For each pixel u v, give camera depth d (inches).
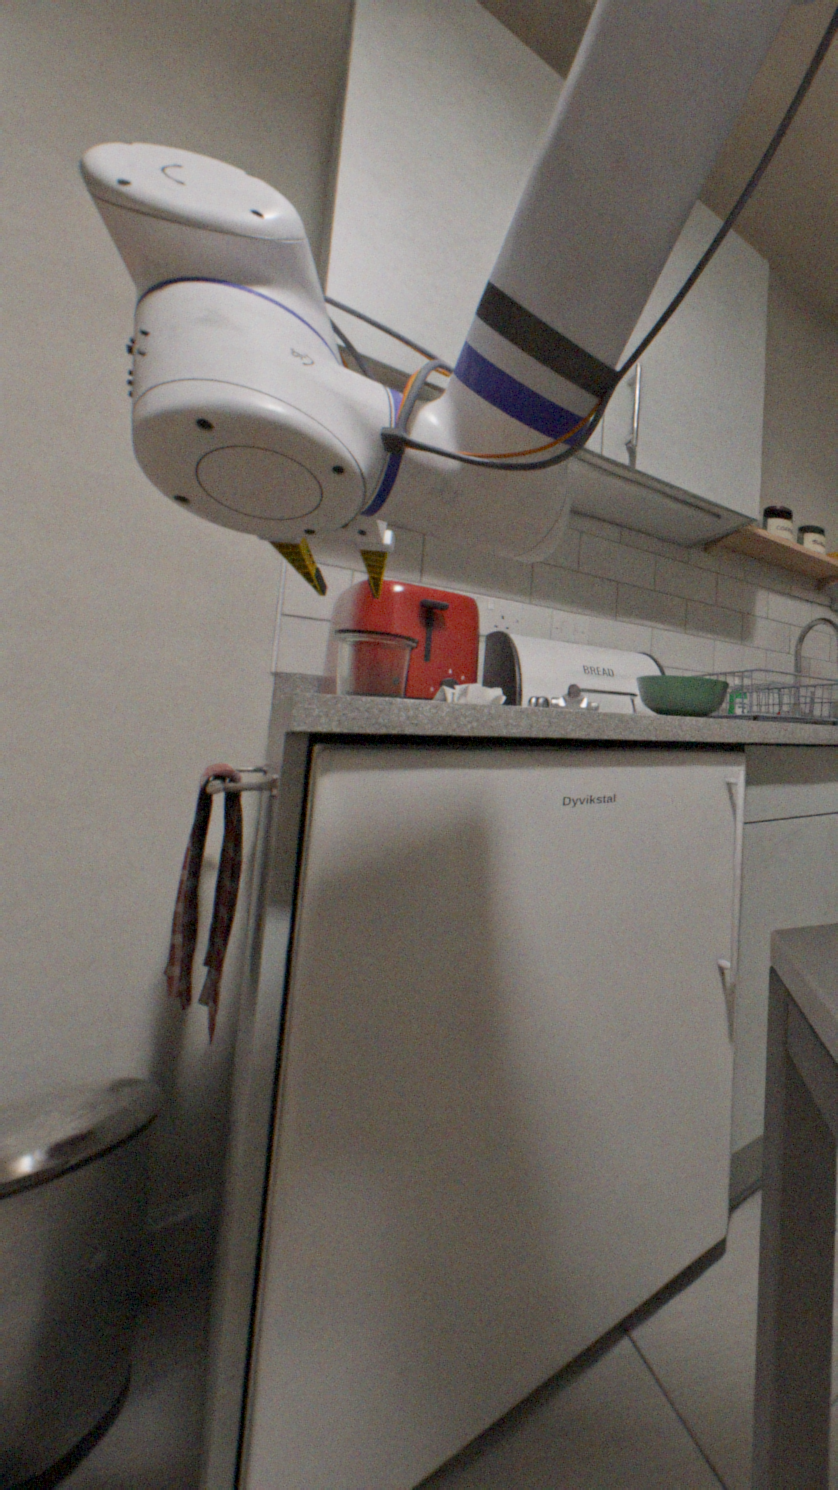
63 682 30.58
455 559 44.43
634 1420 26.66
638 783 31.24
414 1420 22.89
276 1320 20.04
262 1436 19.71
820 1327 9.06
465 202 35.15
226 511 13.25
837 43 48.87
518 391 16.36
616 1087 29.75
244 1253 21.42
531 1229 26.42
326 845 21.40
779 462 72.40
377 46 32.01
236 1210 21.30
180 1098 33.24
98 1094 26.62
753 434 52.81
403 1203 22.83
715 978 34.76
